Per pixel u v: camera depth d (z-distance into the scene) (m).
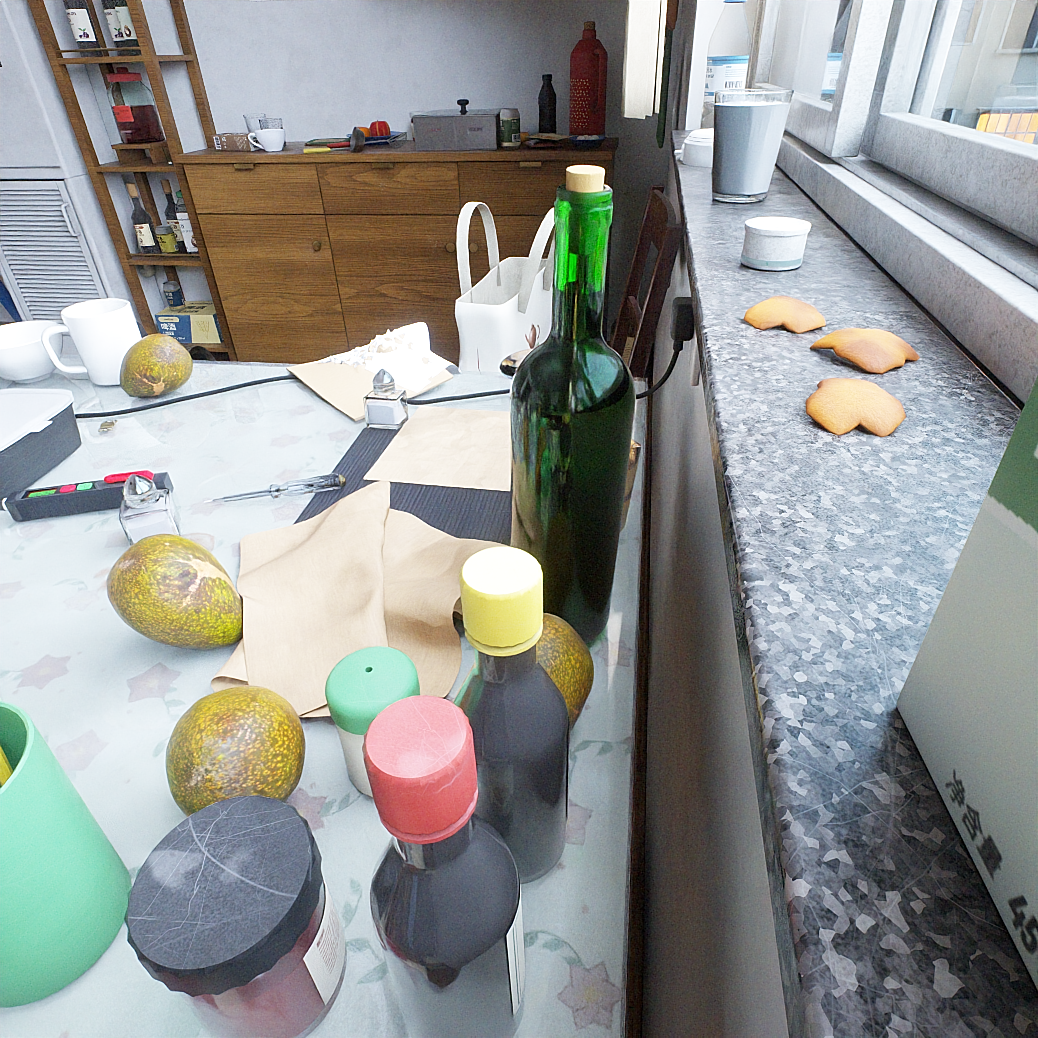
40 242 2.735
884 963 0.124
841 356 0.354
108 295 2.812
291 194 2.372
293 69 2.517
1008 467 0.128
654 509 1.601
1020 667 0.124
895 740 0.164
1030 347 0.308
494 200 2.275
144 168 2.517
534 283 1.325
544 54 2.365
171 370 0.845
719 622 0.453
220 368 0.972
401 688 0.361
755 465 0.273
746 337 0.393
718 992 0.363
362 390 0.851
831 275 0.494
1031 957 0.121
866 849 0.142
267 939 0.246
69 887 0.302
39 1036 0.307
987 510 0.135
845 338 0.361
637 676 0.477
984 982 0.121
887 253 0.497
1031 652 0.121
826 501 0.250
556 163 2.181
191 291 3.094
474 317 1.218
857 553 0.224
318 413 0.840
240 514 0.657
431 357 0.894
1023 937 0.123
